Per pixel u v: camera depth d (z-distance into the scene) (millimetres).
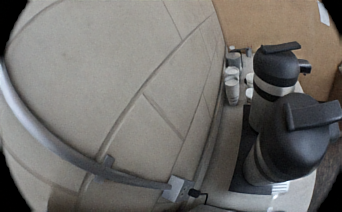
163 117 231
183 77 294
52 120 68
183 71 293
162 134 229
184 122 307
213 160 524
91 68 108
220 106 642
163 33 216
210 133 519
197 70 374
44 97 59
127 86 157
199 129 409
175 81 263
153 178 205
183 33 289
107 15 108
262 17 629
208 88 485
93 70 110
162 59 220
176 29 258
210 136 508
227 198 351
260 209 224
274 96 223
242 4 638
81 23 80
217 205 346
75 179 79
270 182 135
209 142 489
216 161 512
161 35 211
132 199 152
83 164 81
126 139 156
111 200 116
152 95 202
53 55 61
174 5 244
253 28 782
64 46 71
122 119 151
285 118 102
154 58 200
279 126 104
